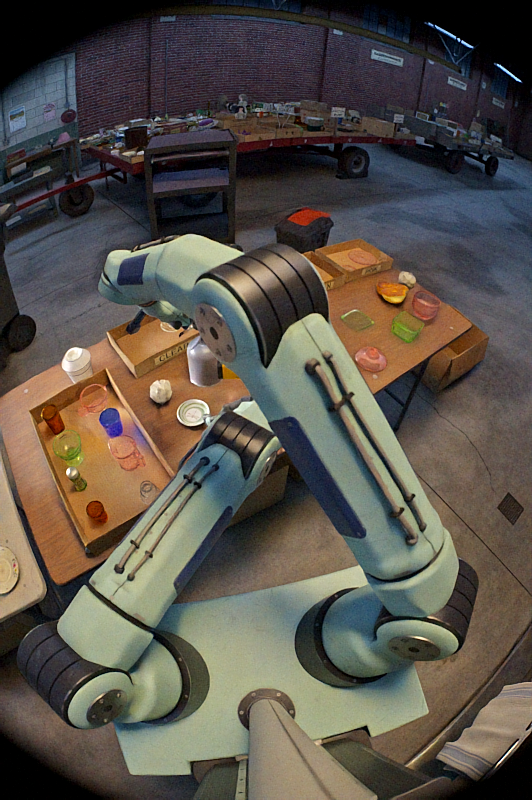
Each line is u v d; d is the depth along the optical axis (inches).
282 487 67.07
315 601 23.01
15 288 110.97
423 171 226.36
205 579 61.14
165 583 15.87
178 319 30.19
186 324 31.63
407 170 219.94
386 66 272.00
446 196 192.51
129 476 40.04
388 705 18.34
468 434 82.99
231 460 20.20
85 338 95.01
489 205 199.99
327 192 167.93
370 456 12.72
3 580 30.41
